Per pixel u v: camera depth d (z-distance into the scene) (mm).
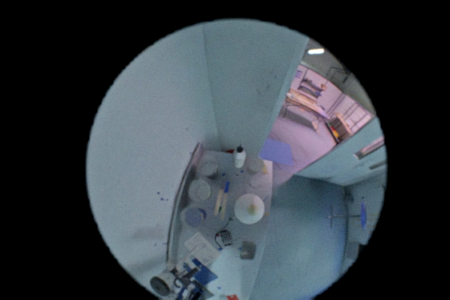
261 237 377
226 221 410
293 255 884
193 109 367
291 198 1331
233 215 426
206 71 308
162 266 181
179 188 402
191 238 347
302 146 1880
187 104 307
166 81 148
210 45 169
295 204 1286
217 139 930
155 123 187
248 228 399
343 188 1380
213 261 304
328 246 837
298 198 1331
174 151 324
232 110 604
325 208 1226
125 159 115
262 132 767
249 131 791
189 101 311
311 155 1784
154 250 177
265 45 154
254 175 526
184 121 334
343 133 1951
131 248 87
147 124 159
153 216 218
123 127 89
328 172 1105
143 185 183
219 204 444
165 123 230
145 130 159
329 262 633
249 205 314
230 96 491
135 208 145
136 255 91
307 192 1380
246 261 313
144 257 117
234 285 232
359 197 873
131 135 119
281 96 409
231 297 180
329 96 1931
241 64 276
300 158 1707
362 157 475
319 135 2256
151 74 89
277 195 1351
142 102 113
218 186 487
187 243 330
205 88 386
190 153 463
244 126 744
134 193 147
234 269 288
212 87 430
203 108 459
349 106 1299
